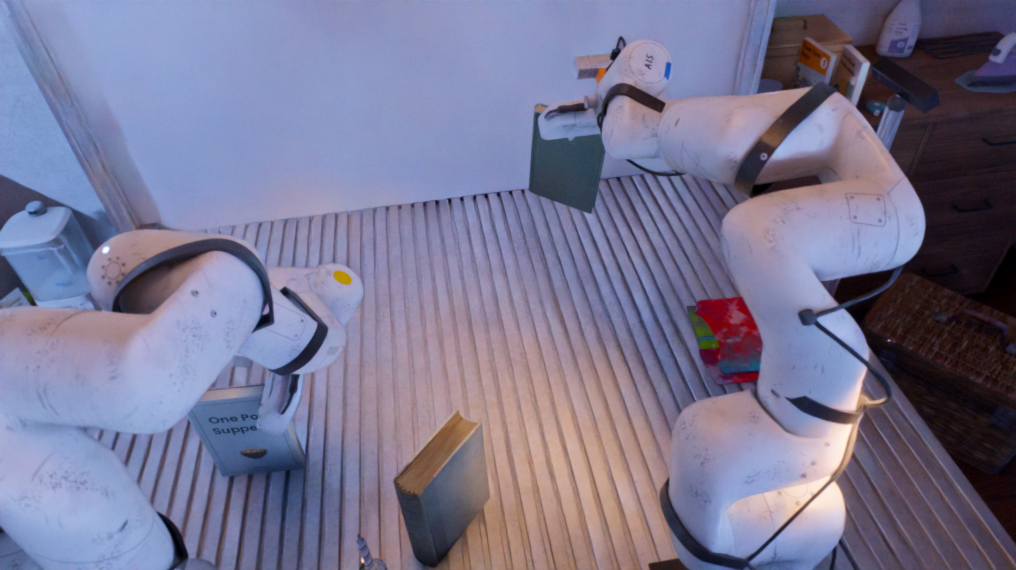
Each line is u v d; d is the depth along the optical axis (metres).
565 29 1.464
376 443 1.177
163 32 1.342
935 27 2.027
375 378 1.284
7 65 1.723
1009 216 2.005
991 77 1.783
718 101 0.666
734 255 0.574
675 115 0.730
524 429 1.200
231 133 1.502
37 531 0.490
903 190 0.580
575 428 1.197
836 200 0.573
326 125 1.525
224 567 1.025
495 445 1.164
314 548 1.041
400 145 1.586
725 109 0.638
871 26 1.995
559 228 1.615
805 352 0.561
